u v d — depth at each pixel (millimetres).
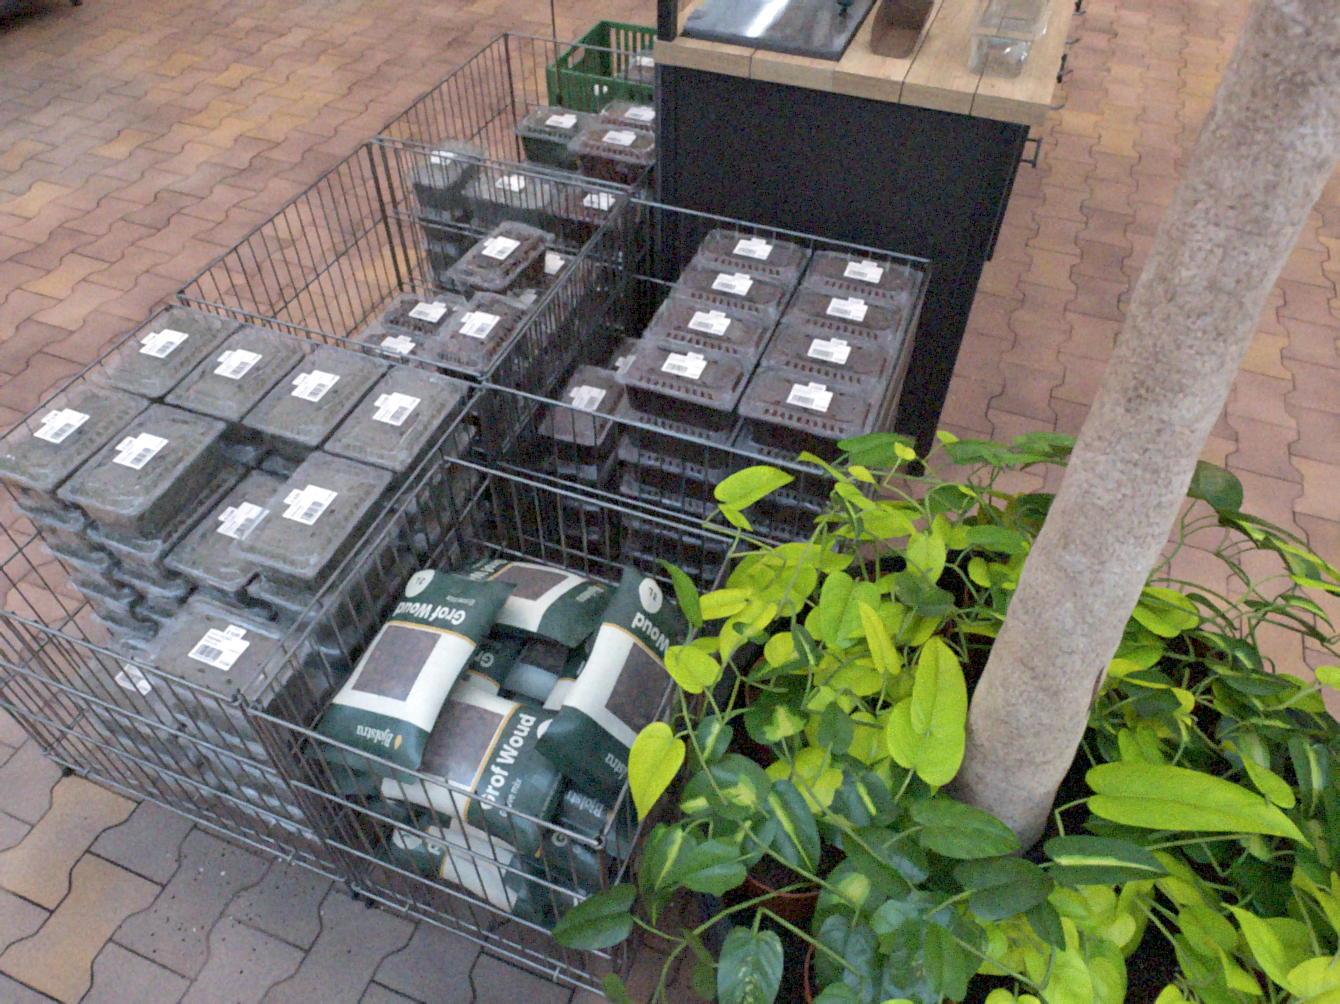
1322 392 2471
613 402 1797
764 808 947
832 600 1097
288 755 1219
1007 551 1148
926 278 1729
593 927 934
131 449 1380
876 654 1008
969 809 908
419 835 1221
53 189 3122
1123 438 701
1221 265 594
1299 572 1109
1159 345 647
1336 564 2079
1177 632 1090
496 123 3459
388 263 2844
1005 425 2377
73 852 1628
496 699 1261
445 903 1575
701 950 848
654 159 1921
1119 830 980
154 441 1392
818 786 988
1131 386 680
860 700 1045
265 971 1502
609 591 1416
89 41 3929
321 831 1413
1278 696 1062
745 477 1386
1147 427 686
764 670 1045
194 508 1462
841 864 928
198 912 1562
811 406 1499
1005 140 1646
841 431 1492
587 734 1165
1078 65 3834
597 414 1473
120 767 1736
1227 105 553
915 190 1772
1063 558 796
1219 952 814
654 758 1000
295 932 1542
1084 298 2747
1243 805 916
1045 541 812
